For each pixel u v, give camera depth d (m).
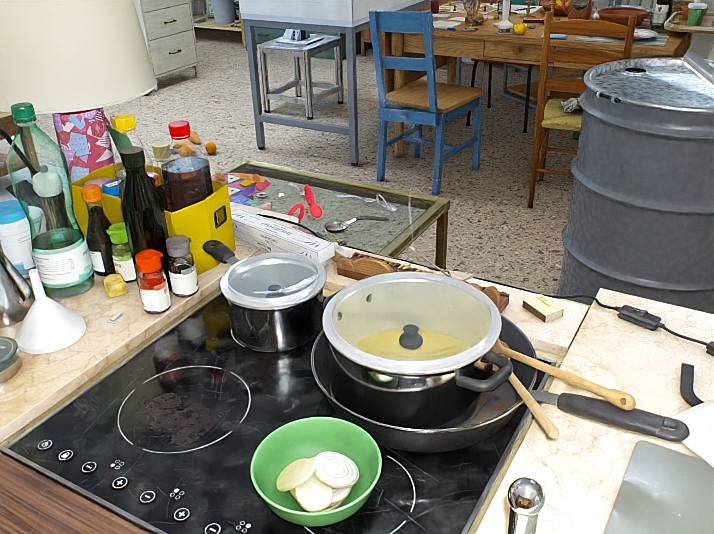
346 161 4.060
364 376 0.862
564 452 0.847
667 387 0.947
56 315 1.067
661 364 0.991
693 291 2.216
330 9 3.591
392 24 3.323
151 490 0.836
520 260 2.976
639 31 3.338
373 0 3.711
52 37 1.223
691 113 1.960
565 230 2.561
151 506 0.814
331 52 6.298
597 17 3.675
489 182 3.730
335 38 4.825
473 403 0.896
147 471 0.863
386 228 3.279
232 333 1.120
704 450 0.833
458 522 0.783
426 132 4.475
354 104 3.810
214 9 6.991
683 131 1.984
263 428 0.925
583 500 0.782
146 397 0.986
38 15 1.206
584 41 3.260
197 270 1.244
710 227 2.116
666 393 0.936
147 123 4.797
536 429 0.883
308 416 0.943
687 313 1.102
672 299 2.246
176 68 5.615
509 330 1.022
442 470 0.851
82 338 1.086
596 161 2.226
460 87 3.728
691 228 2.120
